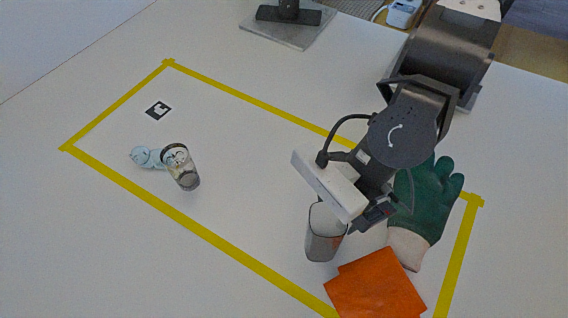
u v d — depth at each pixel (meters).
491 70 0.822
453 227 0.585
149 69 0.833
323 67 0.834
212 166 0.662
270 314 0.505
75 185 0.639
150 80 0.809
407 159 0.265
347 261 0.551
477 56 0.278
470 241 0.570
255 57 0.858
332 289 0.514
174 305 0.514
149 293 0.524
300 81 0.805
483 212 0.601
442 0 0.316
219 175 0.650
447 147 0.686
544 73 1.996
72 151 0.686
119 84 0.801
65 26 0.813
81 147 0.692
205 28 0.932
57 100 0.771
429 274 0.539
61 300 0.520
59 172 0.657
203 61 0.850
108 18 0.902
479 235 0.576
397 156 0.268
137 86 0.797
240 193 0.627
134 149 0.630
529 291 0.523
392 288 0.504
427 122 0.251
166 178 0.647
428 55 0.294
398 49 0.873
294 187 0.633
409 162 0.265
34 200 0.621
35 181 0.645
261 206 0.610
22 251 0.565
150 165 0.643
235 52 0.870
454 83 0.297
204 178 0.646
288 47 0.881
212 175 0.650
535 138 0.698
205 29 0.929
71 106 0.760
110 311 0.510
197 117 0.739
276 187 0.634
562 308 0.510
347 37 0.904
